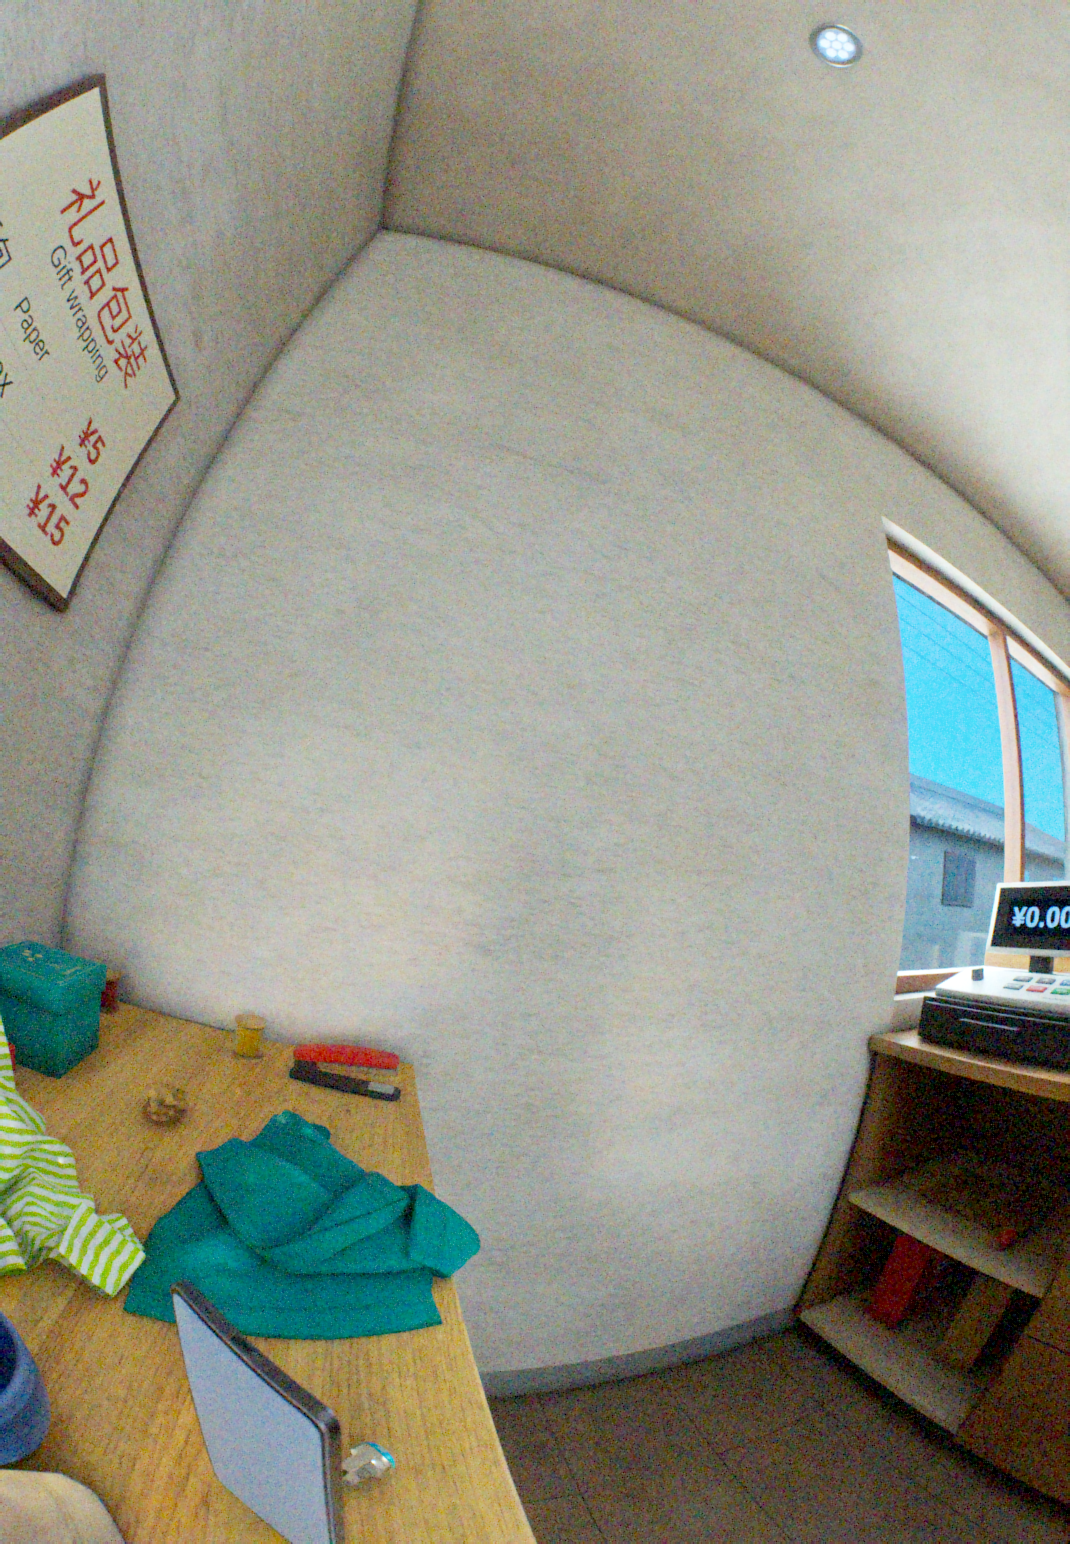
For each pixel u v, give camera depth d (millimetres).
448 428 933
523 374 1012
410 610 850
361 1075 632
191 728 722
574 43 432
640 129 657
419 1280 260
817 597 1128
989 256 640
